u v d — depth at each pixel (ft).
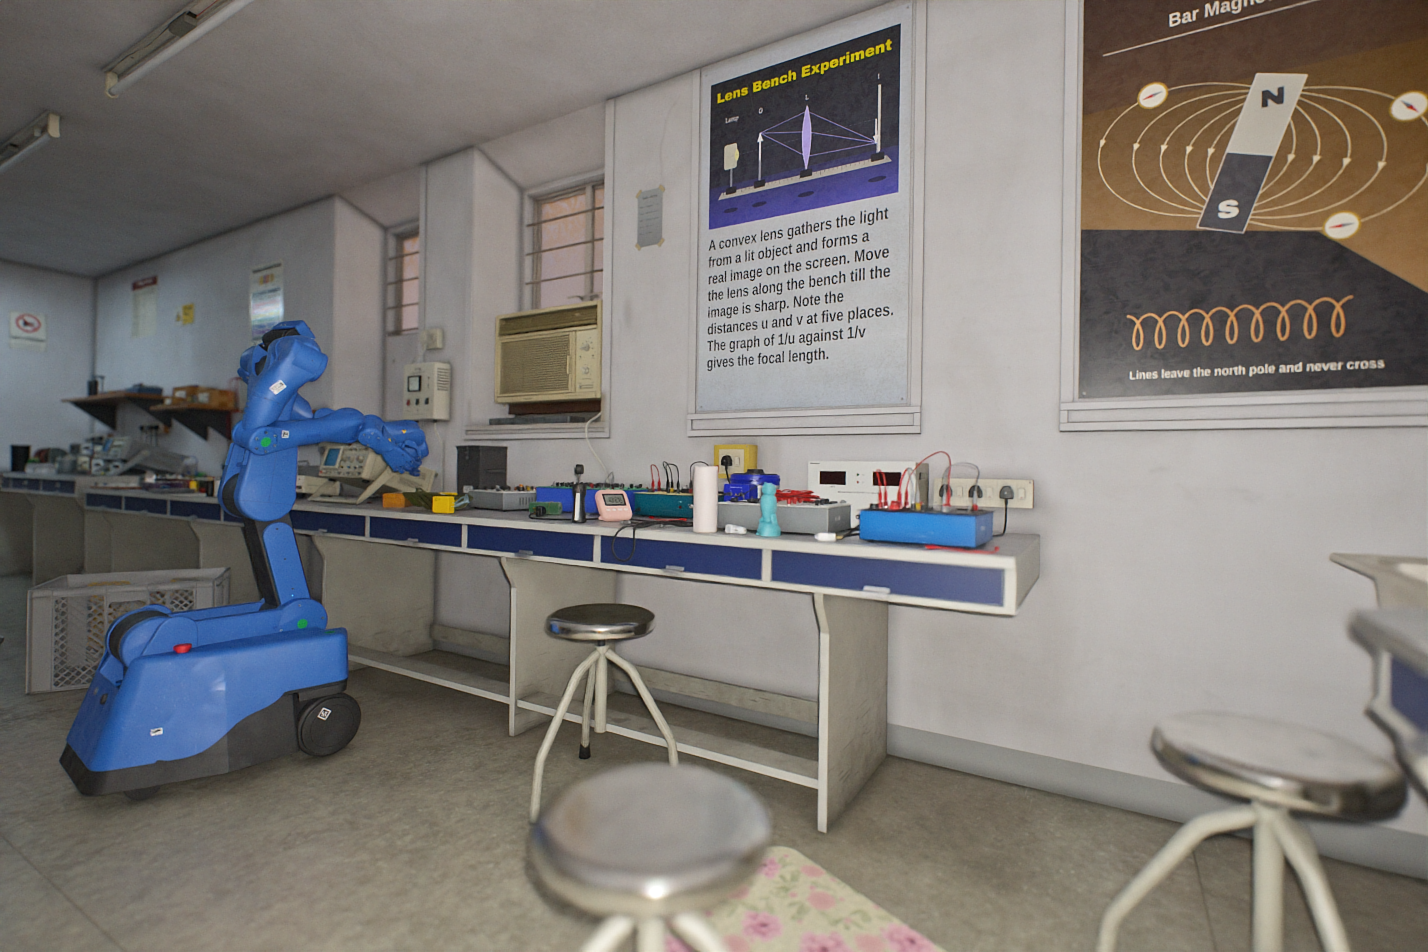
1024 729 6.323
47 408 17.410
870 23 7.138
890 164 7.013
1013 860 5.102
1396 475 5.033
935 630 6.750
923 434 6.828
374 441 7.343
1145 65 5.863
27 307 17.067
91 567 13.484
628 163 8.818
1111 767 5.959
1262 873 3.307
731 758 5.949
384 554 9.953
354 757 6.722
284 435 6.522
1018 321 6.381
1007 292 6.434
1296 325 5.326
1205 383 5.624
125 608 9.779
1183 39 5.724
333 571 9.300
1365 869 5.052
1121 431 5.934
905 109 6.938
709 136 8.161
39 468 14.925
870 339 7.107
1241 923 4.422
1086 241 6.083
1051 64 6.256
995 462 6.475
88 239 15.020
